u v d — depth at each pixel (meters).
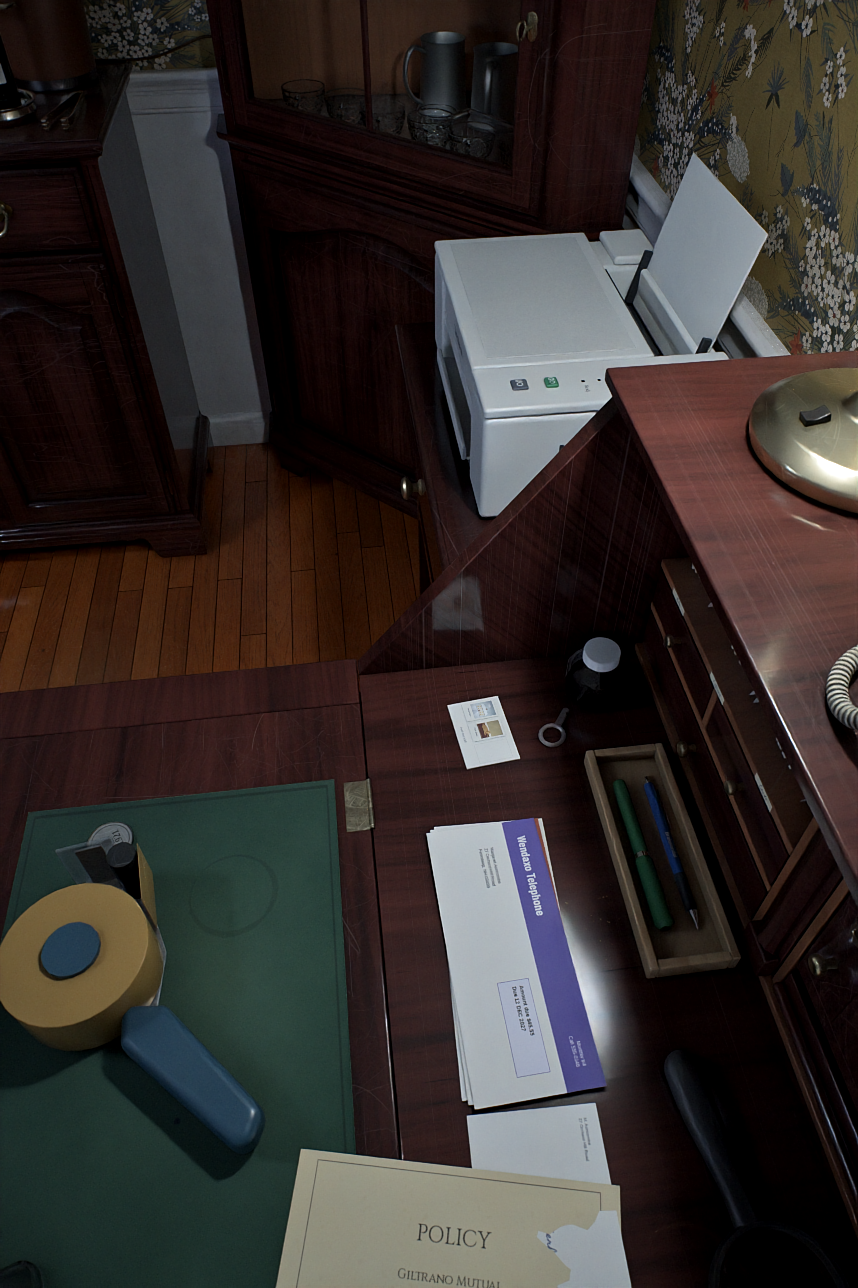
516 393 0.932
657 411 0.632
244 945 0.679
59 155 1.442
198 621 1.974
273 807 0.762
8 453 1.863
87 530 2.028
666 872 0.714
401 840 0.741
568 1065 0.615
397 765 0.792
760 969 0.643
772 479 0.577
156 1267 0.541
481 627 0.837
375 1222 0.555
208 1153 0.583
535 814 0.757
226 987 0.657
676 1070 0.601
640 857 0.710
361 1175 0.572
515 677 0.862
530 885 0.708
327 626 1.962
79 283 1.612
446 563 0.978
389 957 0.673
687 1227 0.554
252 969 0.666
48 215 1.521
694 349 1.016
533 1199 0.564
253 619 1.978
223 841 0.740
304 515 2.225
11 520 1.982
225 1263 0.542
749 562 0.523
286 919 0.693
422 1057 0.623
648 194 1.344
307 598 2.023
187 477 2.050
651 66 1.347
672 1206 0.562
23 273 1.587
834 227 0.906
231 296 2.141
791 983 0.620
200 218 2.001
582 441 0.699
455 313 1.056
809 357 0.682
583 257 1.151
